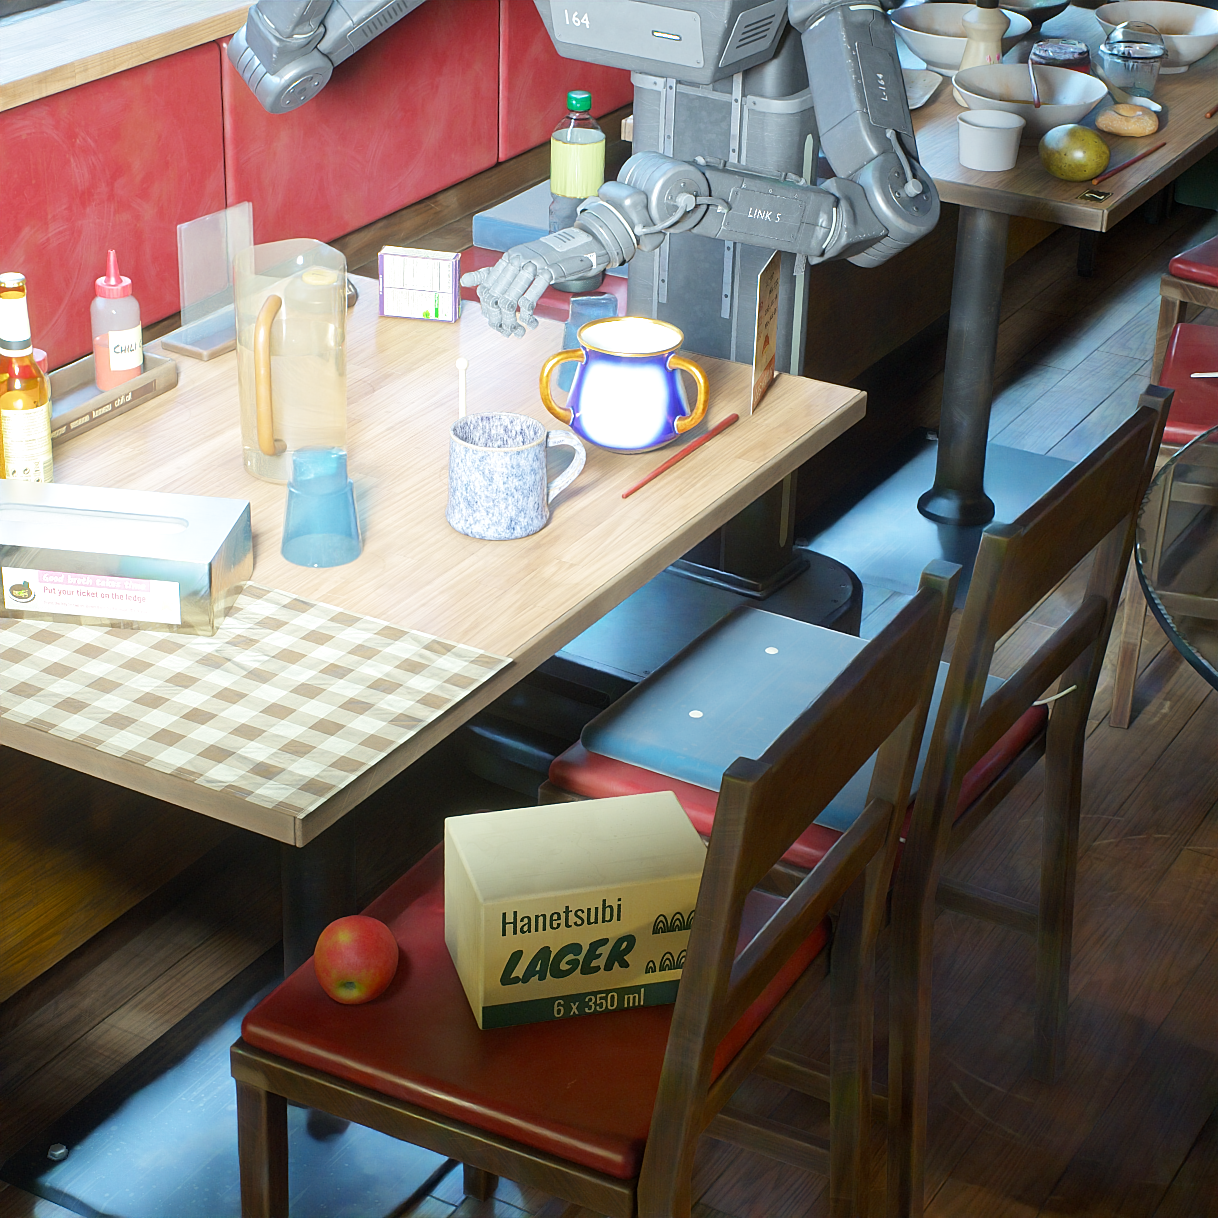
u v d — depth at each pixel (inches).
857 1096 91.33
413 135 148.80
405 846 125.57
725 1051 82.86
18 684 81.58
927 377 182.86
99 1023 112.56
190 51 129.43
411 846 125.59
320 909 103.22
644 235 96.38
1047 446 172.36
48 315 124.58
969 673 86.99
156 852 115.70
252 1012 83.57
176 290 132.90
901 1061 94.80
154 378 102.62
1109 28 150.73
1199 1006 115.64
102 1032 111.49
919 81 147.25
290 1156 103.76
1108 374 184.42
